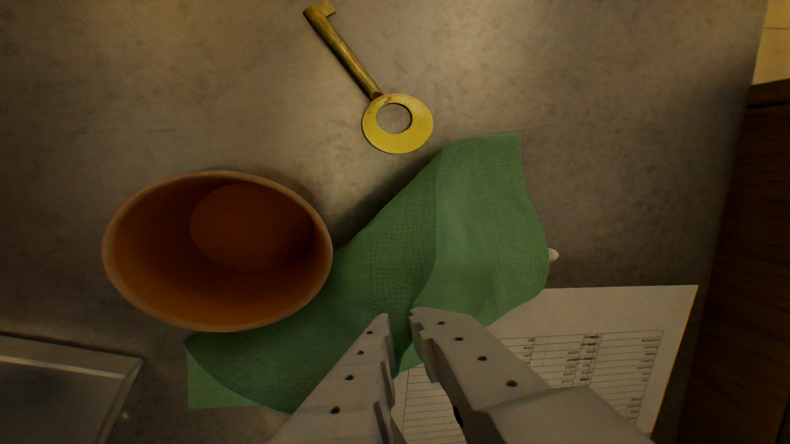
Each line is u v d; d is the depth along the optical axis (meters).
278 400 0.101
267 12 0.142
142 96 0.141
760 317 0.234
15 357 0.143
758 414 0.241
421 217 0.121
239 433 0.189
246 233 0.157
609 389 0.233
